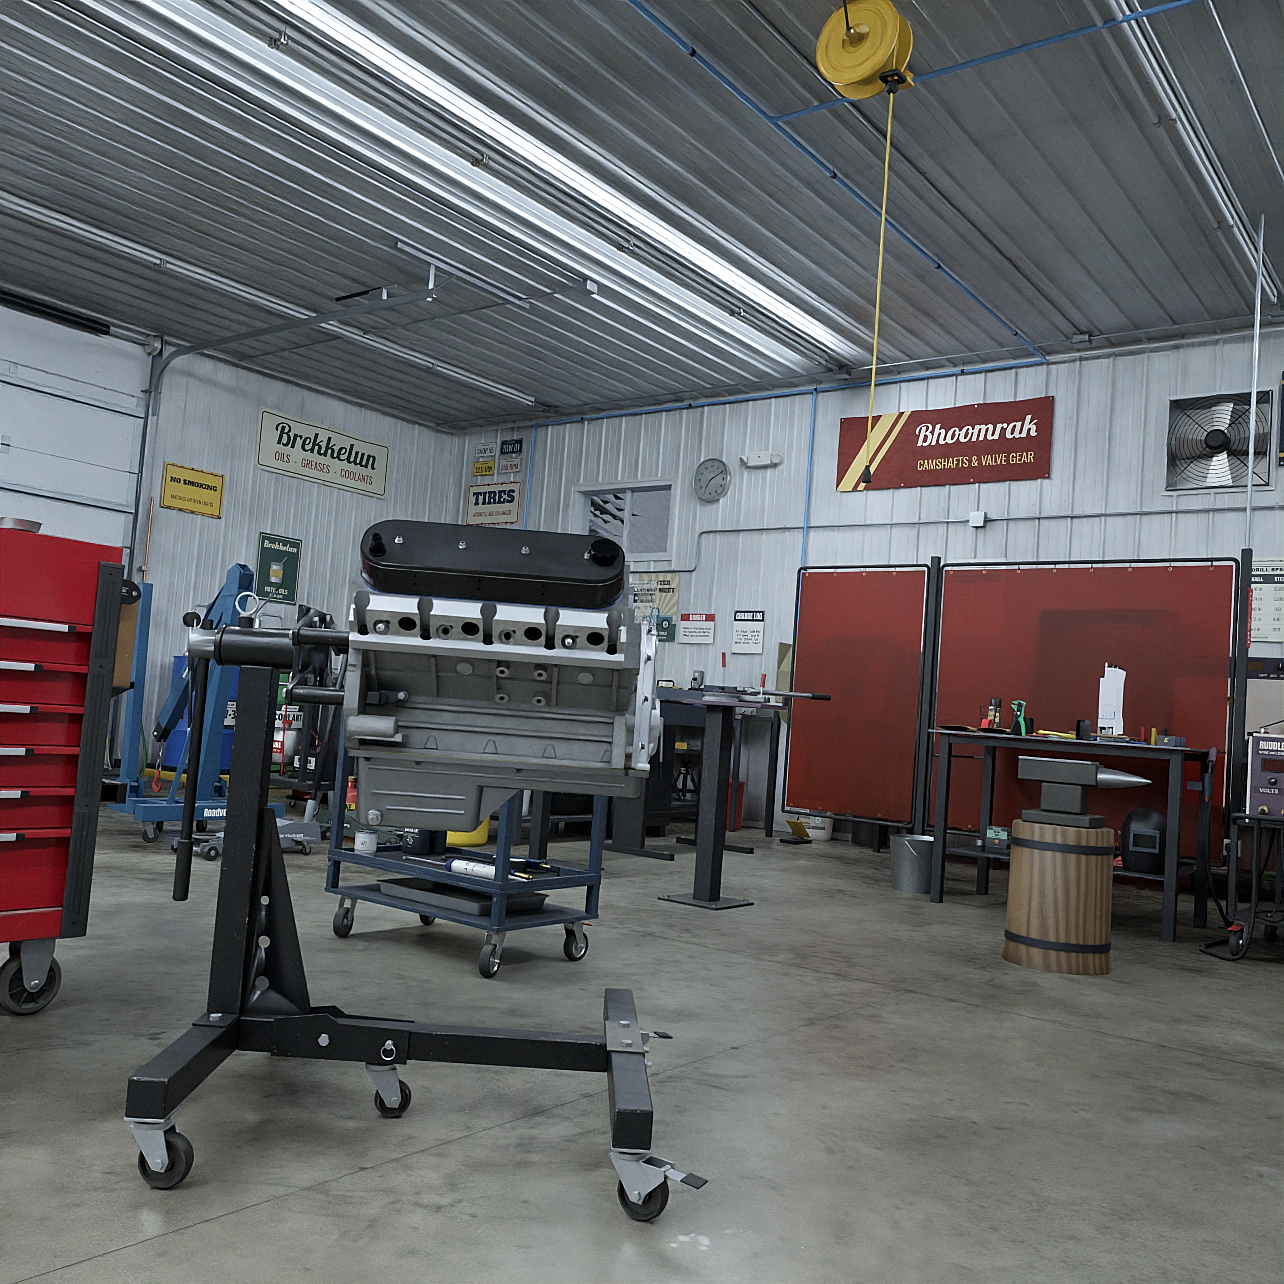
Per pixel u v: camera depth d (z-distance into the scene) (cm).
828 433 951.2
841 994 367.9
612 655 212.2
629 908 502.3
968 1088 278.0
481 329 890.1
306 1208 186.0
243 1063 255.4
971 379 881.0
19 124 613.7
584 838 770.9
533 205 664.2
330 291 830.7
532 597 207.2
